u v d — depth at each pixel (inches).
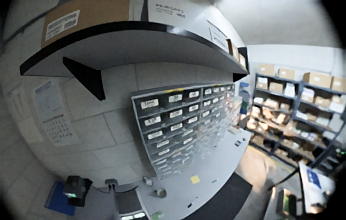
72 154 9.33
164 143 13.06
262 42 21.13
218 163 24.57
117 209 9.02
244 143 28.26
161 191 17.96
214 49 6.82
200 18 5.56
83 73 5.36
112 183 15.31
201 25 5.98
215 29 18.28
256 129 46.08
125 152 16.49
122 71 11.98
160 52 8.81
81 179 9.48
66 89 7.25
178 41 5.80
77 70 4.17
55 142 6.27
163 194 16.79
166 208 11.73
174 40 5.59
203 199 12.54
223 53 7.64
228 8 11.85
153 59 11.98
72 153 9.33
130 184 20.06
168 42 5.99
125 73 12.33
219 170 21.27
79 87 8.78
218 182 16.64
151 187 19.67
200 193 15.02
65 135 8.13
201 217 13.45
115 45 4.60
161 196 16.05
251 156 38.26
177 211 10.38
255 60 39.47
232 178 30.76
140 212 9.19
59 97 6.51
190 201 13.08
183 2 4.10
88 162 11.98
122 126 14.68
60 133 7.30
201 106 14.68
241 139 31.81
